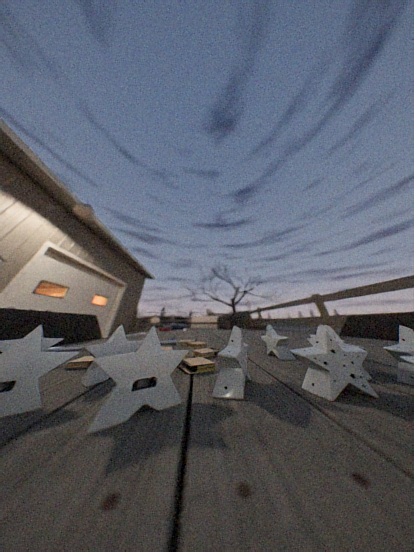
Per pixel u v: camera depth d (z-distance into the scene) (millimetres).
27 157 2035
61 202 2798
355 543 77
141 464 121
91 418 179
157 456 128
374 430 159
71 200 2752
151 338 251
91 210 2611
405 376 283
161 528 83
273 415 184
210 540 79
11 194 2087
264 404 209
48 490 102
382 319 1021
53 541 78
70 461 123
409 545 77
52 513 90
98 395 235
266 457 127
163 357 240
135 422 171
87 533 81
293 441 144
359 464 120
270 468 117
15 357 216
